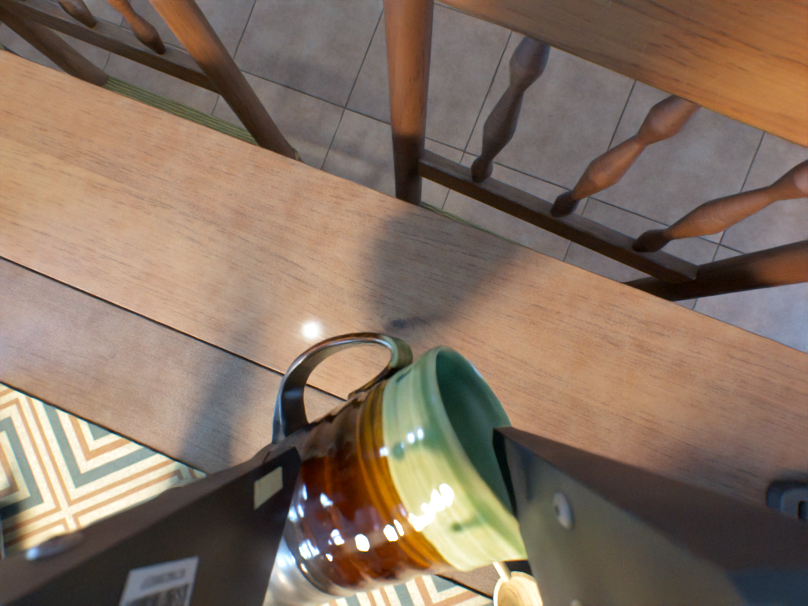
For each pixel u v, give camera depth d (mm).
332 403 261
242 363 265
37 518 271
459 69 998
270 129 484
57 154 275
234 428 265
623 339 249
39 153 276
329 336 261
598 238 371
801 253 267
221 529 75
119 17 1058
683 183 960
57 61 523
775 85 163
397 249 259
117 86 587
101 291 272
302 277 263
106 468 268
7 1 419
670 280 388
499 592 241
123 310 271
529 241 982
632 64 182
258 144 516
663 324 248
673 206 960
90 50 1062
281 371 263
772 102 170
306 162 1020
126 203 271
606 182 275
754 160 950
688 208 958
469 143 994
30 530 271
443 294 257
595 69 976
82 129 274
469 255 256
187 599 62
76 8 379
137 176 271
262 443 264
